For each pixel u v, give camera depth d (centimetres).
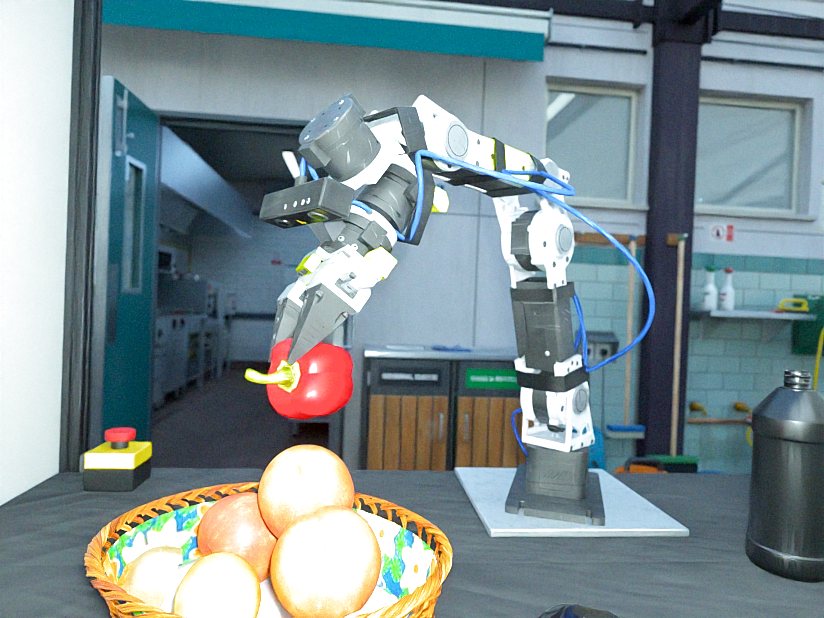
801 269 332.4
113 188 245.0
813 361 334.1
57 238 83.6
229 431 469.5
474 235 311.5
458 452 265.7
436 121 56.7
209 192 575.5
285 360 49.8
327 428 494.4
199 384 690.9
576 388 77.8
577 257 317.6
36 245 78.3
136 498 76.8
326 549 40.3
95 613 49.1
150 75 291.9
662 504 82.7
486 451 268.4
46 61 79.0
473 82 310.2
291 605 39.5
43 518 68.9
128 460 79.1
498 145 63.1
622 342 321.2
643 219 321.9
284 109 299.5
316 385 47.8
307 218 49.8
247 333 864.5
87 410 88.7
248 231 789.4
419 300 308.7
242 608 41.6
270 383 48.2
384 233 52.0
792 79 330.5
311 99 300.9
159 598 43.9
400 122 52.0
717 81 325.5
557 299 73.7
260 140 629.3
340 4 276.3
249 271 863.3
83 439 88.3
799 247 332.5
